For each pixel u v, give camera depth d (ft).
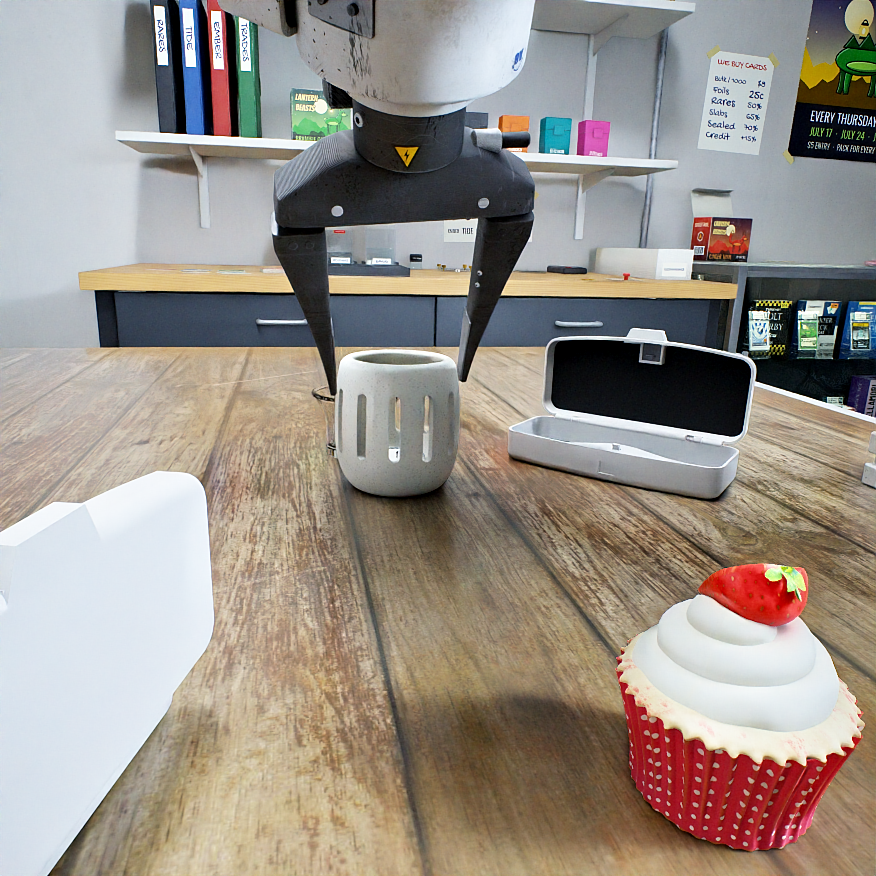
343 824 0.673
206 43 5.820
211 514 1.418
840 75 7.312
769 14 7.015
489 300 1.373
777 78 7.204
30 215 6.274
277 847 0.646
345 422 1.496
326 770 0.741
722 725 0.625
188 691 0.864
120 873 0.615
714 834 0.658
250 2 0.905
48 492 1.513
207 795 0.704
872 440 1.683
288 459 1.786
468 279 5.204
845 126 7.473
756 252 7.680
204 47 5.680
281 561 1.220
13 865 0.474
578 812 0.695
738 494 1.620
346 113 5.812
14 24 5.872
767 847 0.654
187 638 0.733
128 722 0.619
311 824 0.672
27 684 0.479
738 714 0.624
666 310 5.605
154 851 0.638
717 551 1.309
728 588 0.660
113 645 0.588
